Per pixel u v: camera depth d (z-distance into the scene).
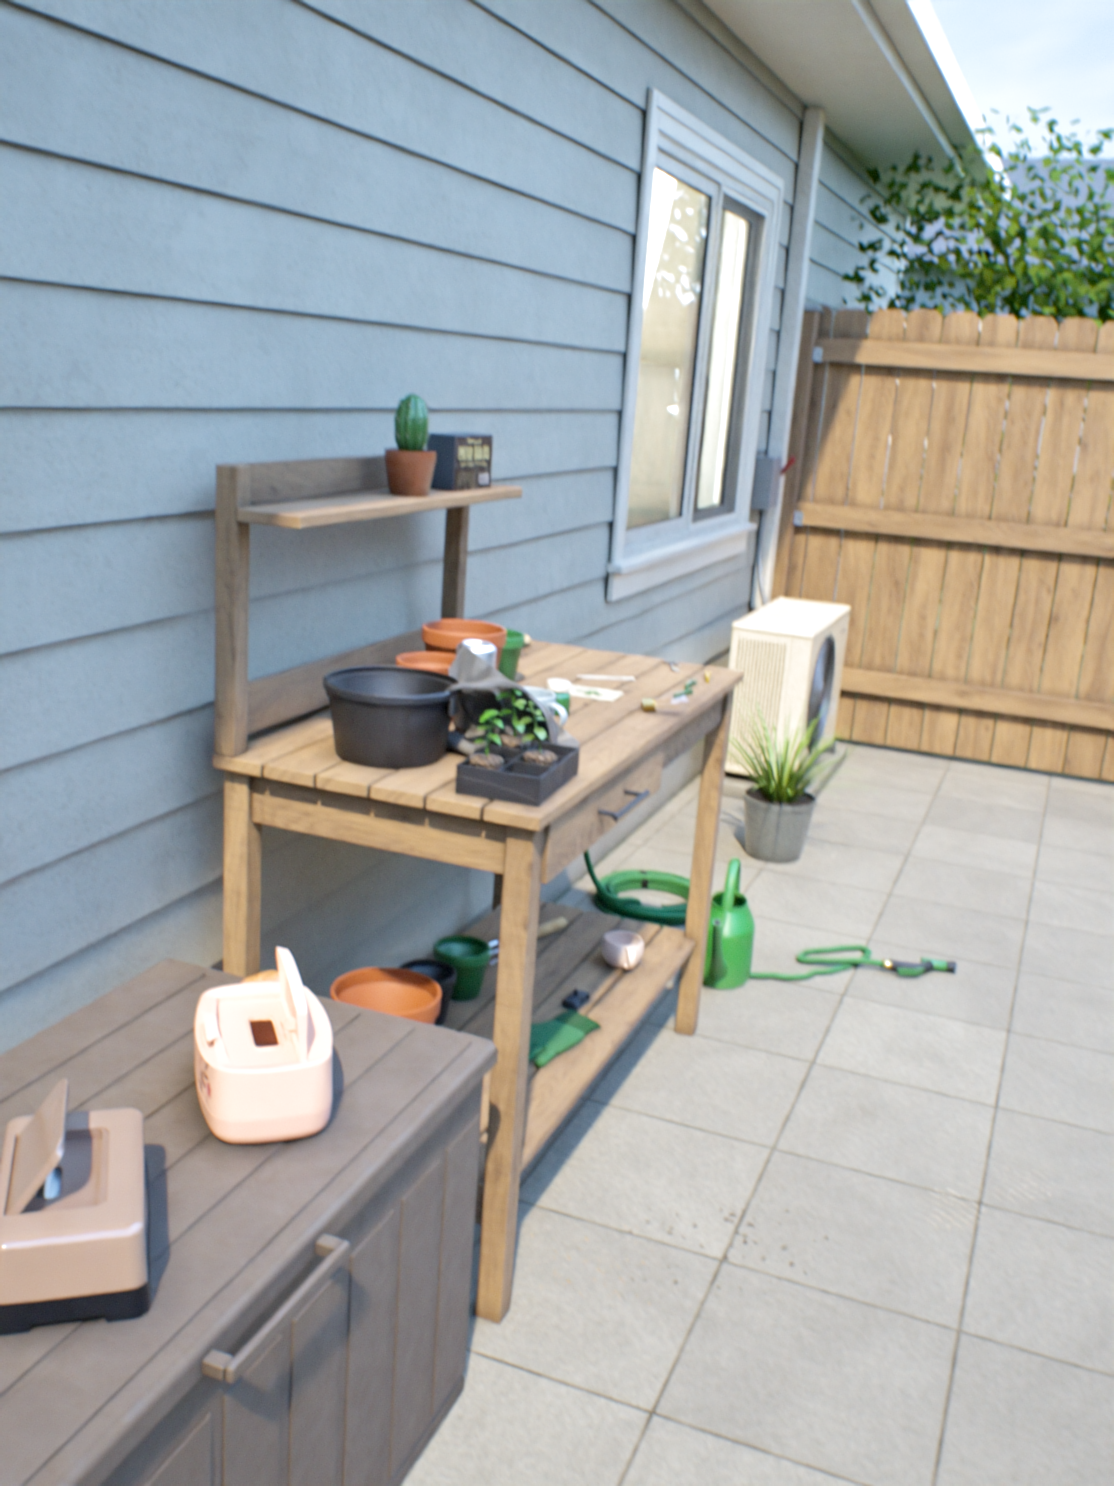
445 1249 1.852
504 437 3.091
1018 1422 2.052
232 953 2.211
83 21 1.692
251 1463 1.423
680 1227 2.465
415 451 2.340
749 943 3.454
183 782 2.148
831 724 5.577
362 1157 1.584
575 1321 2.201
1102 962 3.787
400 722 2.069
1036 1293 2.353
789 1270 2.367
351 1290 1.588
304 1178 1.531
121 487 1.901
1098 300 5.960
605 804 2.231
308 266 2.247
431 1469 1.886
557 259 3.200
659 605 4.464
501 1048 2.062
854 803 5.086
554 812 1.980
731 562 5.249
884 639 5.747
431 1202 1.776
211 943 2.297
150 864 2.107
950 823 4.930
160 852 2.128
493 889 3.291
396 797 2.005
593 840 2.202
